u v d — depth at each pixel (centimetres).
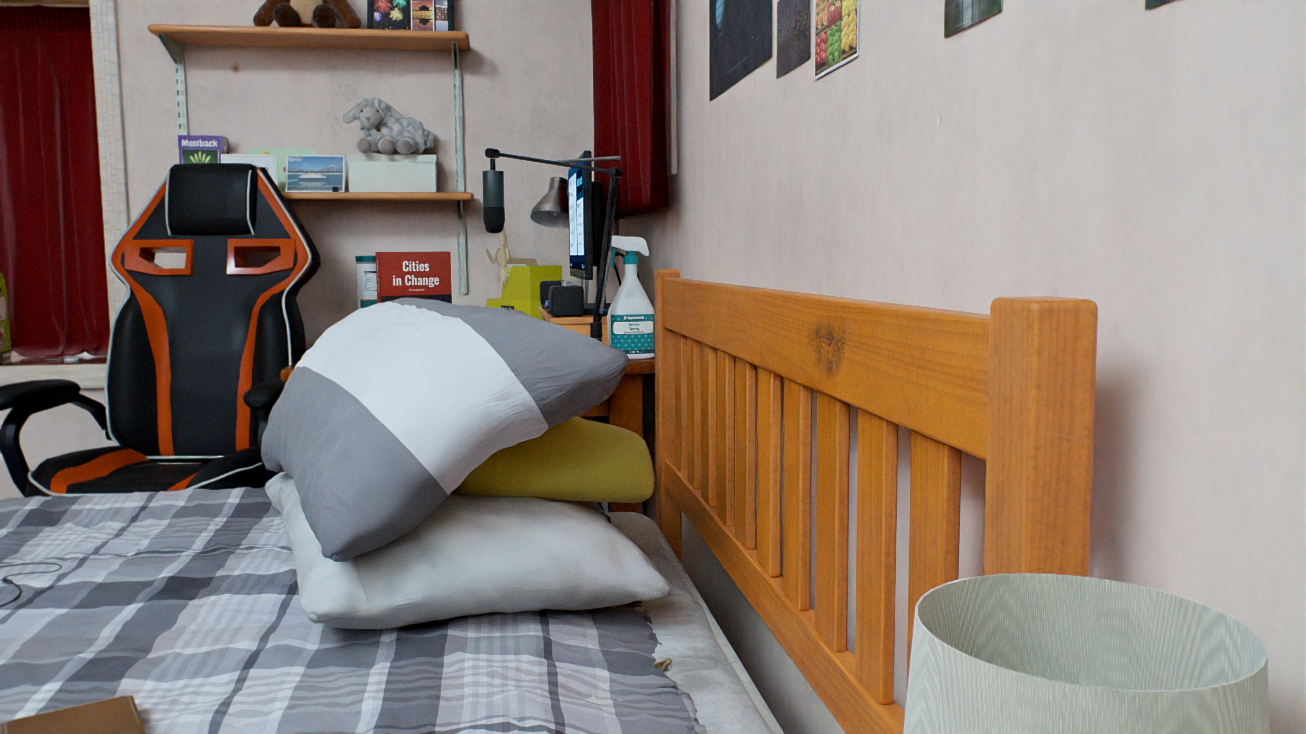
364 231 310.6
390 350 126.7
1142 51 61.9
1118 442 65.3
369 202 310.0
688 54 203.1
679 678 117.8
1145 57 61.7
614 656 120.3
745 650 167.2
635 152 225.1
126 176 298.4
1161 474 61.1
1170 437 60.2
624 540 133.4
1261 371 52.9
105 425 267.9
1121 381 64.8
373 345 132.1
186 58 298.0
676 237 221.3
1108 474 66.4
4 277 321.3
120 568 146.5
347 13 289.5
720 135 176.5
